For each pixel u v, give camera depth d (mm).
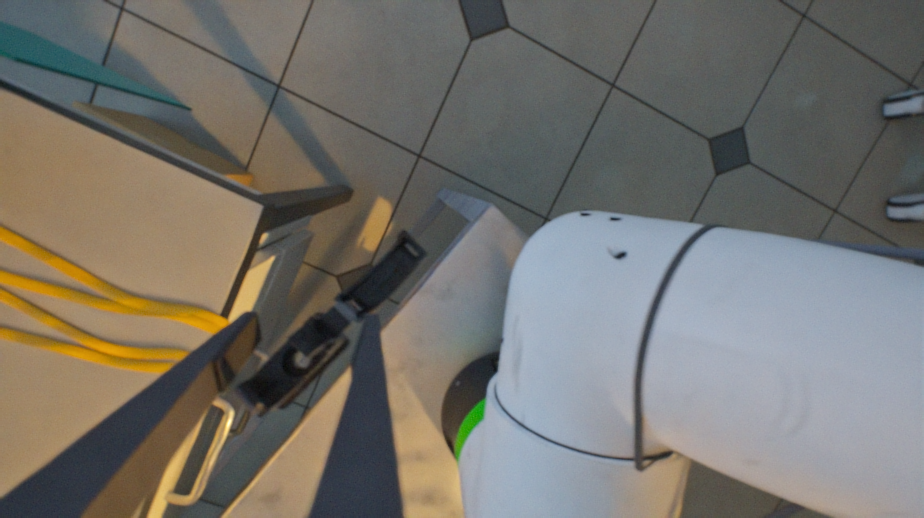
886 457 153
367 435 110
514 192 1240
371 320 163
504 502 276
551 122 1212
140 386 390
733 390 183
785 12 1209
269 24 1109
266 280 516
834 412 161
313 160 1179
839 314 169
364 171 1195
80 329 376
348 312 169
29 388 382
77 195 356
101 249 366
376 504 92
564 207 1259
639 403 217
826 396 163
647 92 1219
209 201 366
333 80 1146
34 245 359
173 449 118
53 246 362
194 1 1086
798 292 180
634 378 215
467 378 474
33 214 356
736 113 1250
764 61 1230
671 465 249
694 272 207
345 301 174
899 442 151
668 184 1273
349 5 1116
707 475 1470
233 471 1326
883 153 1309
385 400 122
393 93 1164
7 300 366
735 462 195
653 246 229
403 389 492
